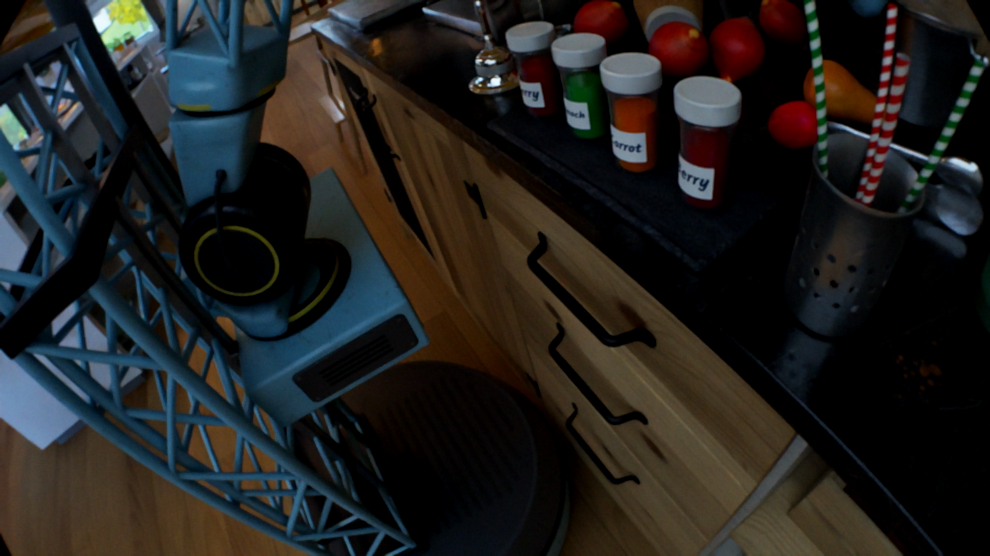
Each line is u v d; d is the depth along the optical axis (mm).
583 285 509
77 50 338
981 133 349
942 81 313
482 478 869
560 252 518
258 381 462
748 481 374
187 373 357
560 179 424
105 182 327
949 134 147
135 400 1625
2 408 1206
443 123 591
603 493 1081
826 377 246
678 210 358
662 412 487
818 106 200
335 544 825
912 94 354
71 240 254
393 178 1379
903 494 182
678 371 407
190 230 389
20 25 3027
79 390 1444
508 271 756
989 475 158
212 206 384
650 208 366
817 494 421
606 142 437
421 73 674
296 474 501
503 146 481
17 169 197
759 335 279
